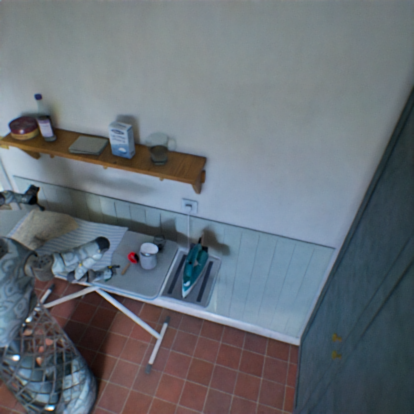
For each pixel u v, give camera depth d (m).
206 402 2.259
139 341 2.535
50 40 1.564
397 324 0.975
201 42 1.385
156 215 2.098
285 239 1.917
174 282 1.856
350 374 1.272
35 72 1.695
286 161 1.617
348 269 1.620
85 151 1.718
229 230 2.004
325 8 1.196
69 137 1.817
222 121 1.578
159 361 2.437
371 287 1.229
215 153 1.698
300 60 1.325
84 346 2.501
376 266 1.251
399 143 1.294
